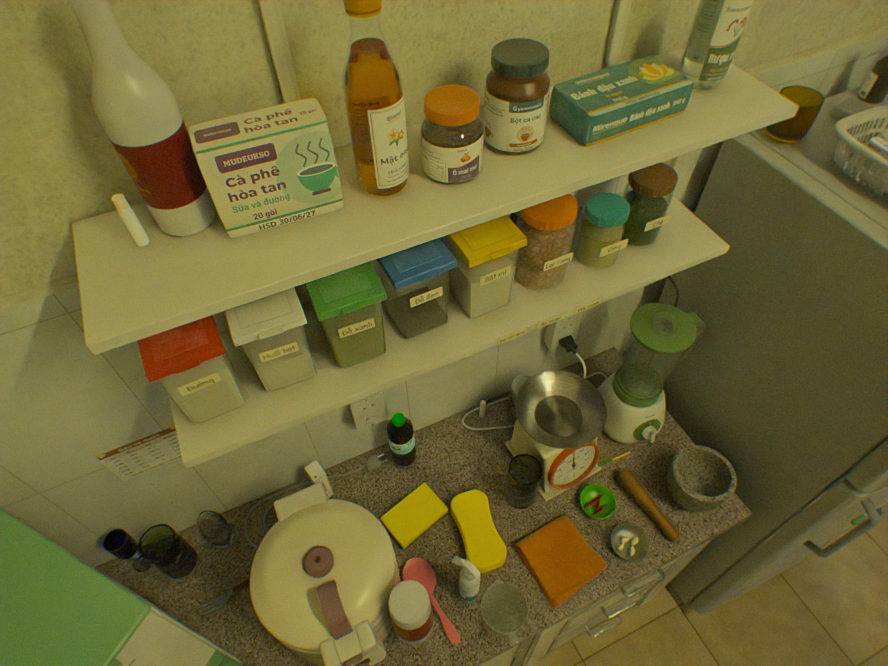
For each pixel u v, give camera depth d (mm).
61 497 1151
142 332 656
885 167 978
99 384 985
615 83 846
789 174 1076
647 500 1404
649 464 1501
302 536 1135
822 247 1061
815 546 1412
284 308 831
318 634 1042
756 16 1044
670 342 1260
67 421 1013
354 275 868
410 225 742
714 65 876
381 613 1098
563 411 1389
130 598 861
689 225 1149
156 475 1232
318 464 1395
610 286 1055
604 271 1079
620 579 1330
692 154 1233
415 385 1417
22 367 894
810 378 1190
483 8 811
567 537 1372
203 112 749
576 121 826
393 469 1511
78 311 866
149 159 646
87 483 1154
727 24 829
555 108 861
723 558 1711
